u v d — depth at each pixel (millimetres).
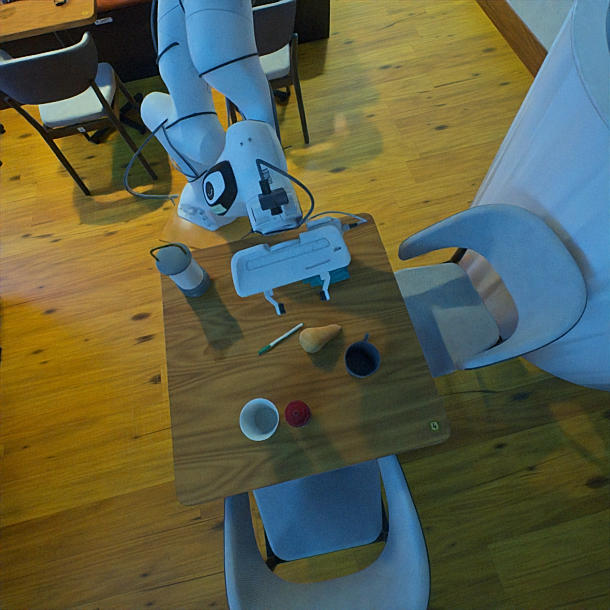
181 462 821
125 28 2171
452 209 1916
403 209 1934
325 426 834
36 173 2188
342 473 1045
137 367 1673
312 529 995
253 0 617
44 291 1861
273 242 1038
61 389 1652
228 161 547
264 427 836
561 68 909
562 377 1524
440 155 2065
